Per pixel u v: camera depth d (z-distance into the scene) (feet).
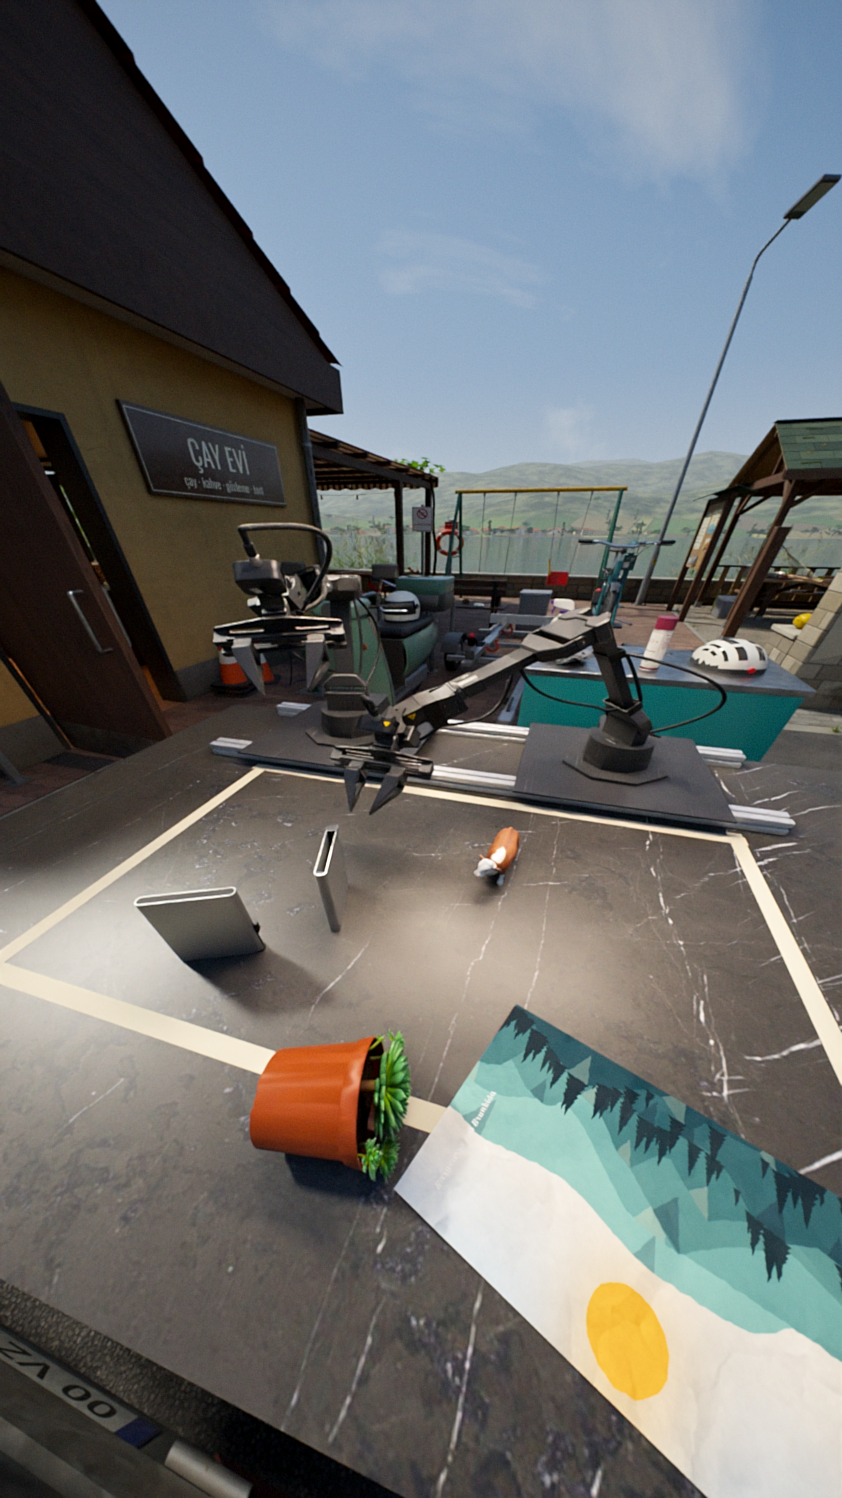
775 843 2.460
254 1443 2.042
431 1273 1.021
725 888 2.143
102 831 2.525
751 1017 1.569
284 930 1.902
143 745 7.560
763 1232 1.083
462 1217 1.104
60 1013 1.568
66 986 1.661
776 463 20.438
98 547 8.617
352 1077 1.146
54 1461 1.133
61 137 5.842
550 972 1.726
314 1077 1.172
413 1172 1.181
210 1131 1.261
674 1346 0.930
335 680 3.199
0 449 4.644
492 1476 0.801
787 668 10.779
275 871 2.234
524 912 2.000
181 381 8.988
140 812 2.698
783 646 11.225
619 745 2.807
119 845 2.413
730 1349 0.927
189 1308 0.973
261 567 1.454
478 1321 0.959
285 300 10.266
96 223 6.308
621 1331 0.947
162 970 1.725
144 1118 1.288
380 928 1.914
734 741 5.113
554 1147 1.231
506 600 28.441
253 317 9.208
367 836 2.497
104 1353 2.264
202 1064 1.420
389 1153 1.141
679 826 2.599
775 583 20.864
